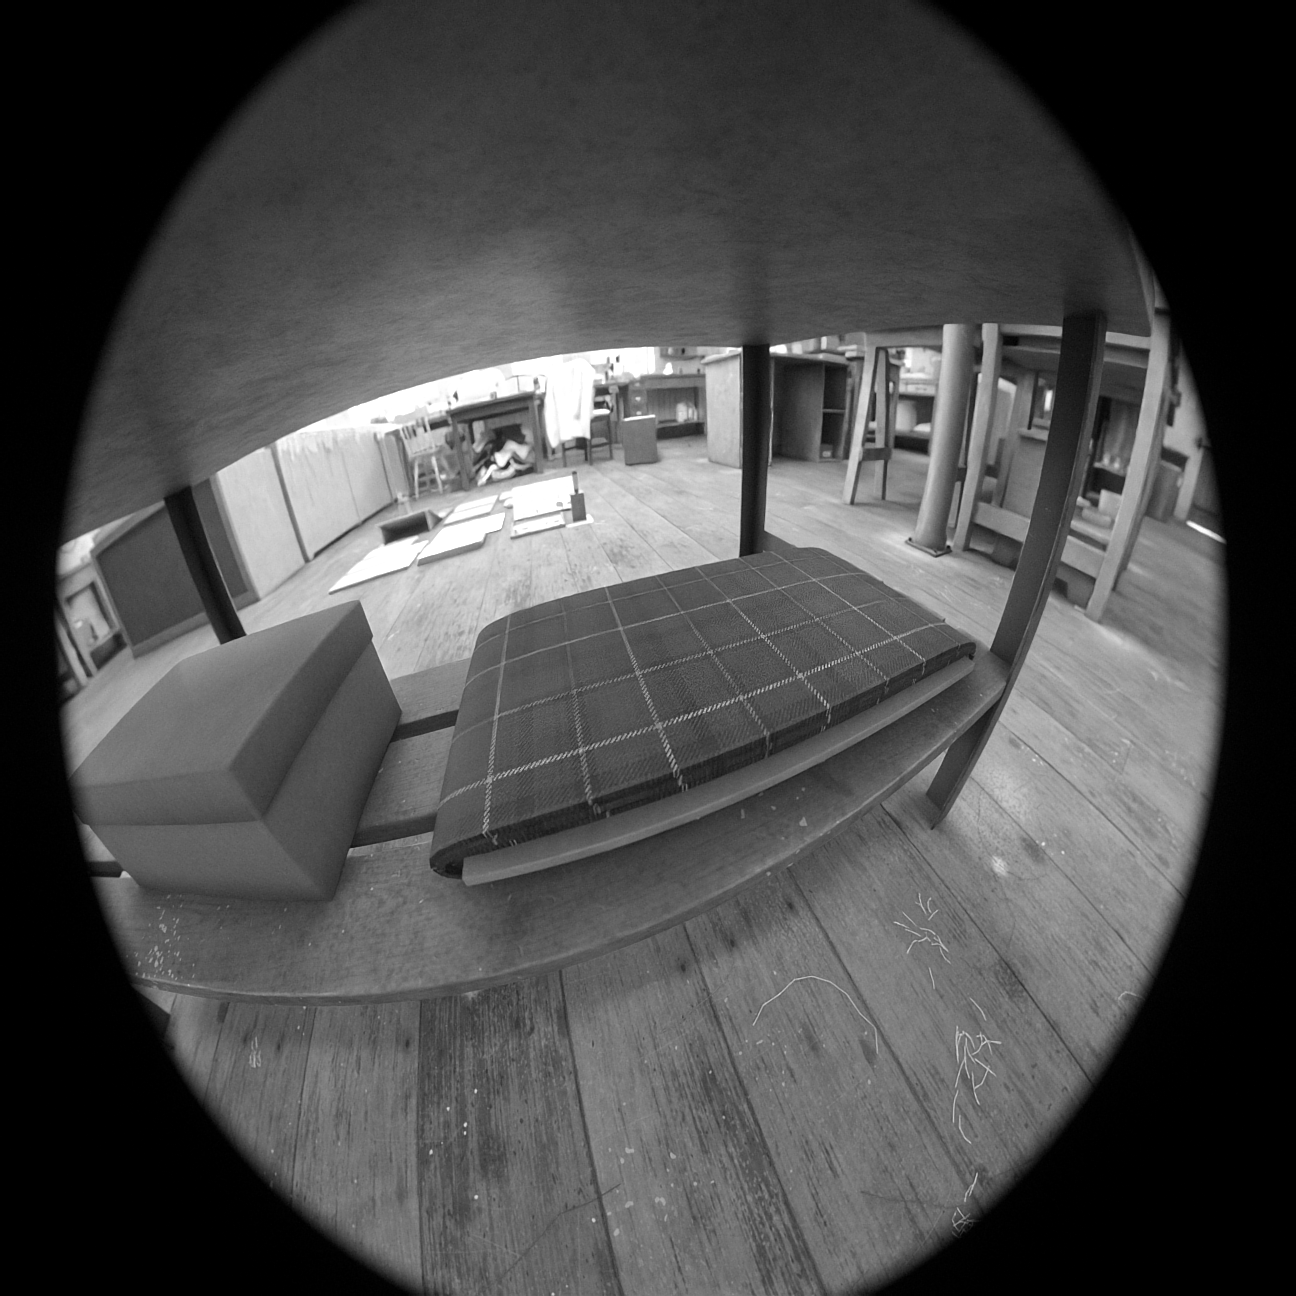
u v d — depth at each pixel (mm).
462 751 223
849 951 288
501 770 202
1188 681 339
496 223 136
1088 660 517
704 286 277
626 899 180
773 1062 226
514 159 94
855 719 226
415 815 227
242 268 74
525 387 3620
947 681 238
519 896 183
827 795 215
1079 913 207
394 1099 193
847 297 274
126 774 93
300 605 1340
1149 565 867
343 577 1516
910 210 114
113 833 95
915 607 306
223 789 112
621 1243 126
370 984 133
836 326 397
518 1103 211
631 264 220
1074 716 421
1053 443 194
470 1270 95
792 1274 92
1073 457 178
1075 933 195
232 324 102
